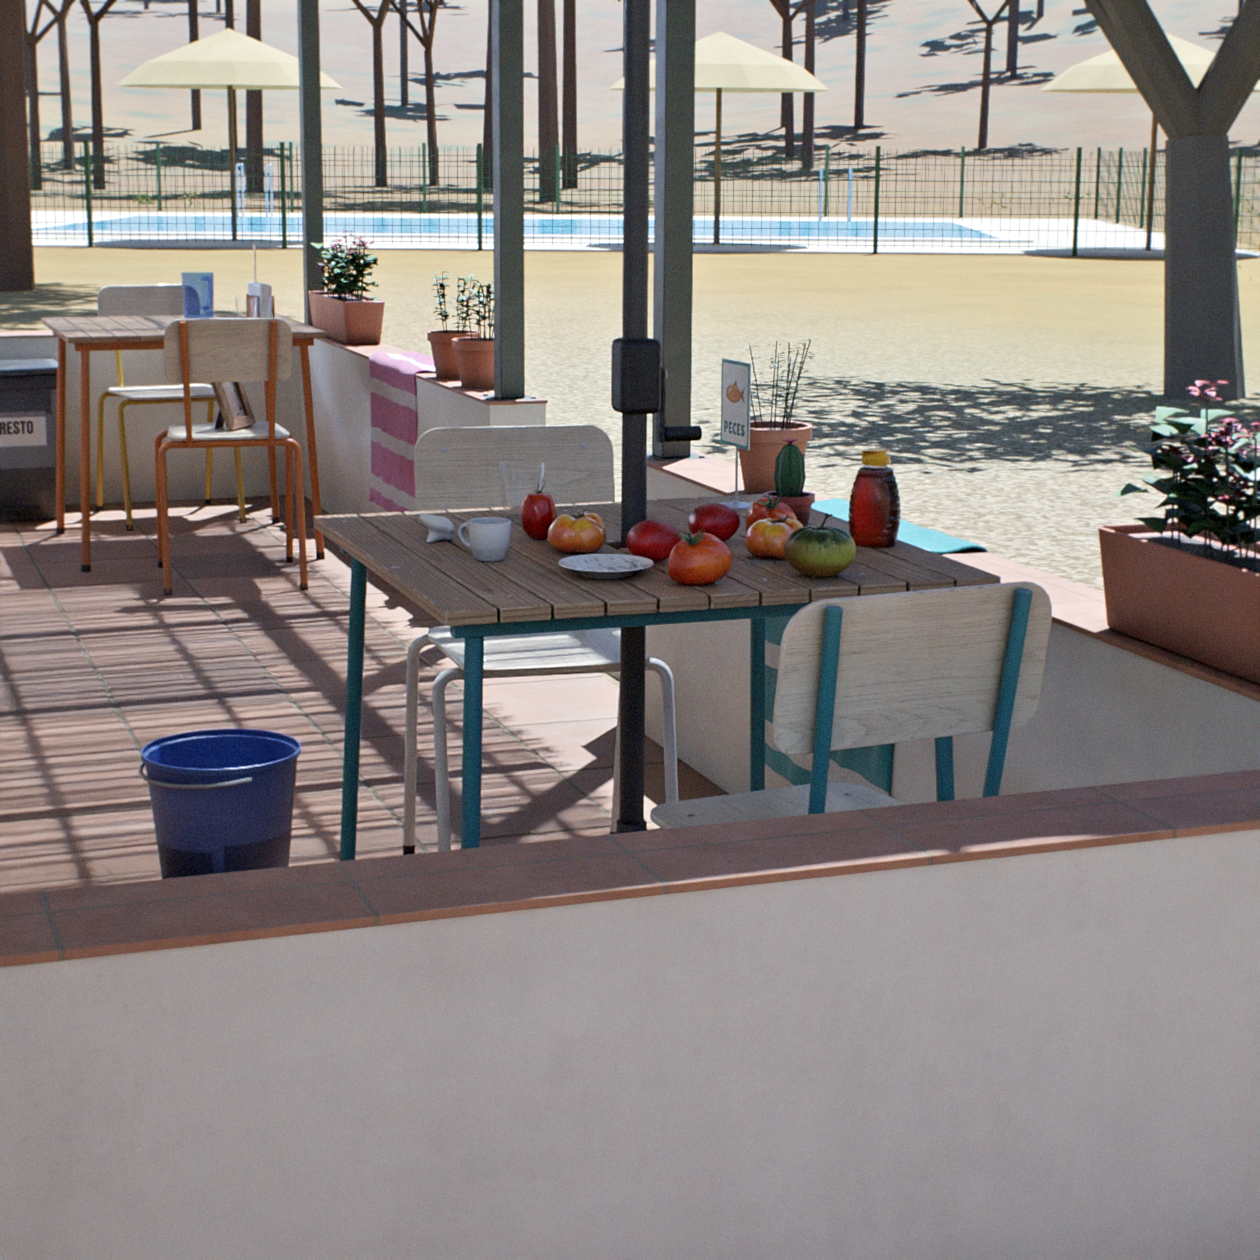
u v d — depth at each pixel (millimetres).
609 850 2263
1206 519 3154
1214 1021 2417
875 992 2268
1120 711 3255
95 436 8360
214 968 2030
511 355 6230
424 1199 2145
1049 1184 2387
